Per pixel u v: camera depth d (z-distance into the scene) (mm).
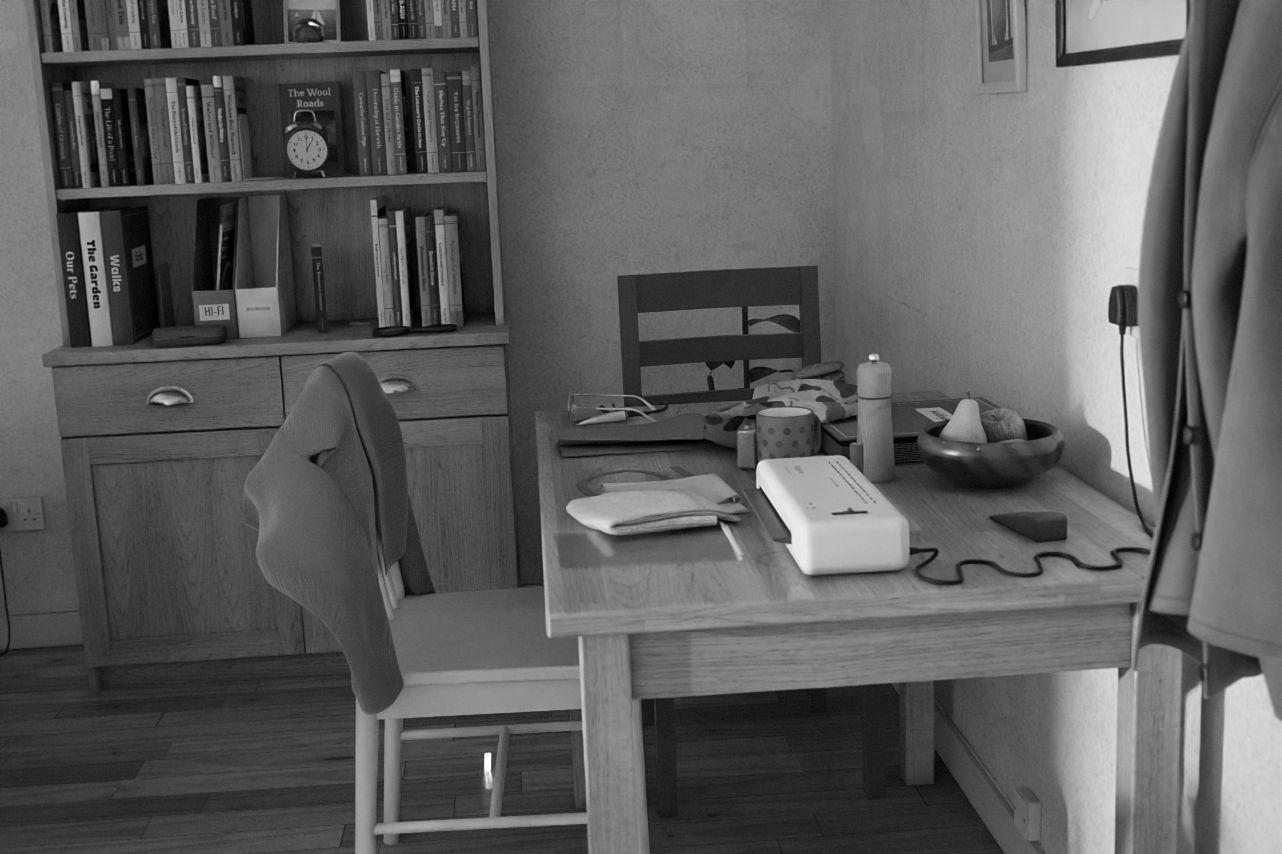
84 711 3481
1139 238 1951
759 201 3862
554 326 3883
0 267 3755
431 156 3538
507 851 2727
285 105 3614
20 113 3691
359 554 2219
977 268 2661
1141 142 1929
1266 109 1358
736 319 3914
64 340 3517
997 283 2552
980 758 2806
